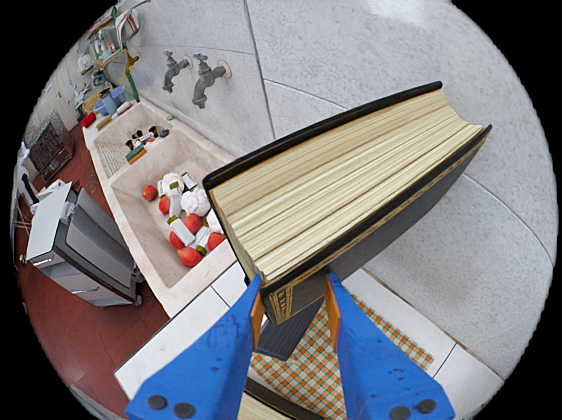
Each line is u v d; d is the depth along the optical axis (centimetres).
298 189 12.3
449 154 12.4
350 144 13.3
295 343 44.4
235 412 5.1
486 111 14.8
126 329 144.7
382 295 50.8
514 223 18.3
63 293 164.7
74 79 254.1
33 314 150.4
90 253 102.6
